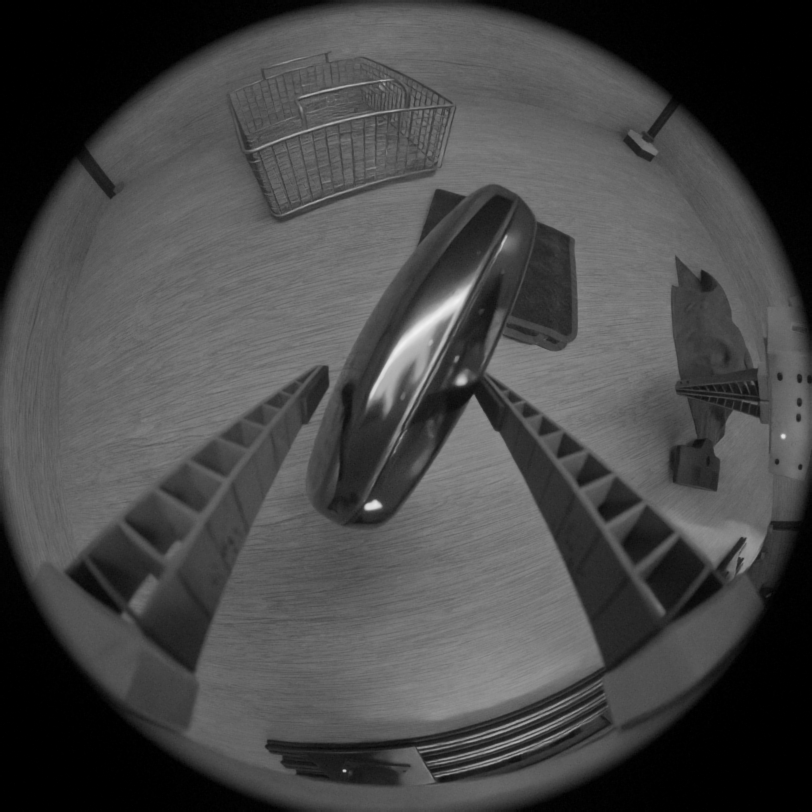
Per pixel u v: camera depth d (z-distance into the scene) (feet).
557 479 0.177
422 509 0.840
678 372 0.968
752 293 0.987
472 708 0.731
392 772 0.545
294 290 0.914
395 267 0.943
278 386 0.867
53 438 0.722
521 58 0.793
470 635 0.786
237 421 0.216
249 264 0.922
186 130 0.908
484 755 0.650
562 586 0.821
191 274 0.908
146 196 0.976
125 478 0.785
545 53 0.685
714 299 0.855
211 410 0.845
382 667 0.754
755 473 0.945
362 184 0.998
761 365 0.347
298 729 0.670
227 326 0.886
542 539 0.843
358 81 1.022
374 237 0.958
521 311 0.914
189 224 0.944
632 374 0.944
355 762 0.566
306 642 0.754
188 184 0.986
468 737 0.644
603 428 0.905
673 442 0.919
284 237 0.944
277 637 0.750
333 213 0.968
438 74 1.021
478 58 0.855
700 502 0.891
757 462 0.958
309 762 0.599
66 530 0.669
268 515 0.812
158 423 0.825
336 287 0.922
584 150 1.181
